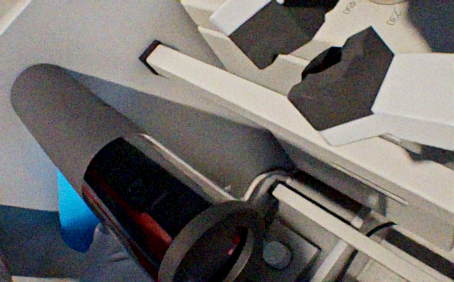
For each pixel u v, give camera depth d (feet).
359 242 1.570
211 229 0.431
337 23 0.728
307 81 0.250
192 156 1.414
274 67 0.997
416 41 0.627
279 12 0.199
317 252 1.698
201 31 1.117
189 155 1.401
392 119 0.212
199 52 1.233
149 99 1.173
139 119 1.178
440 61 0.224
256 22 0.212
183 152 1.373
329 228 1.659
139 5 1.014
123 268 0.969
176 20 1.119
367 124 0.226
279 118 0.761
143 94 1.150
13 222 1.005
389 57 0.241
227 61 1.197
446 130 0.193
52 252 1.142
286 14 0.197
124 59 1.054
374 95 0.222
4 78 0.842
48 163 1.017
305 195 1.904
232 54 1.115
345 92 0.217
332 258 1.671
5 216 0.981
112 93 1.073
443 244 1.331
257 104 0.804
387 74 0.232
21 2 0.831
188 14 1.139
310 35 0.203
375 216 1.804
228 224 0.451
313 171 1.713
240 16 0.215
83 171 0.568
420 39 0.626
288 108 0.764
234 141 1.549
